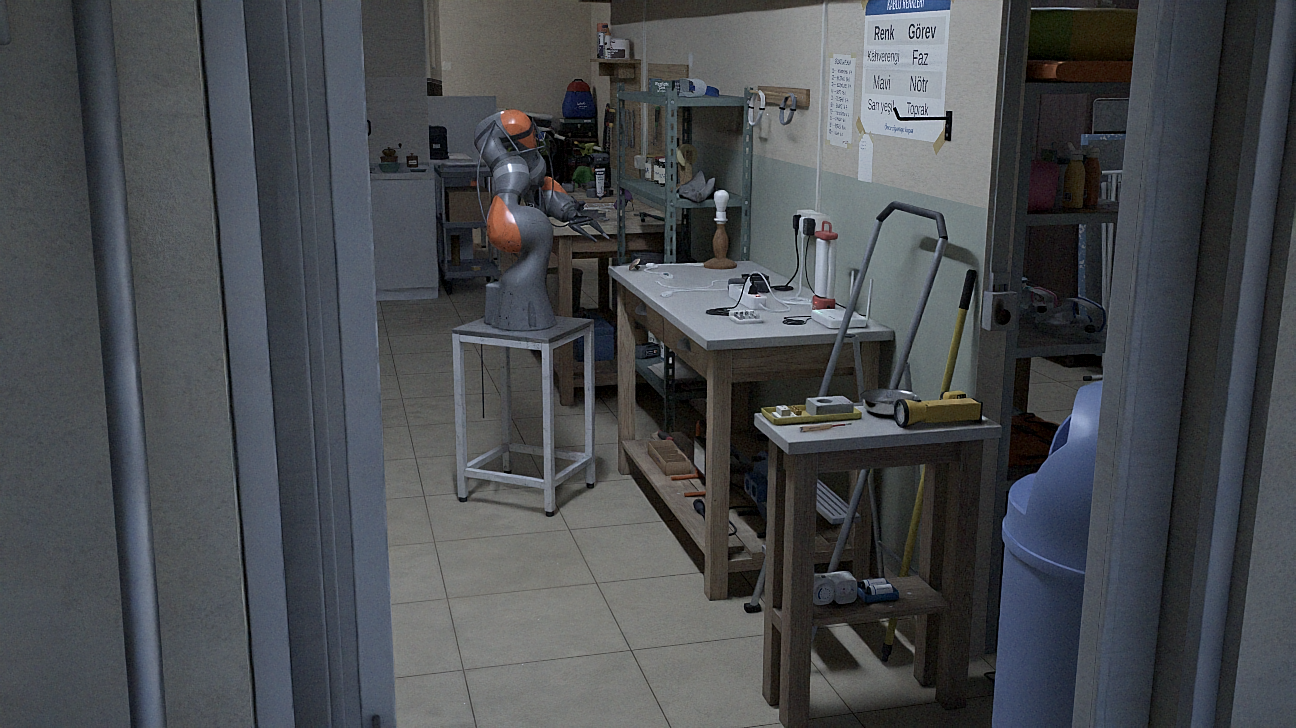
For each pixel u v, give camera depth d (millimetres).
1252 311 1196
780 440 2993
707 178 5633
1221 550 1253
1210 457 1241
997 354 3348
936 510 3271
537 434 5609
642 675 3442
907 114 3659
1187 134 1247
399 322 7926
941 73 3445
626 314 4912
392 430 5662
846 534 3391
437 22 12399
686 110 5824
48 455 935
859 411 3135
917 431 3027
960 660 3241
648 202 6708
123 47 884
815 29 4306
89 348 925
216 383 953
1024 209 3277
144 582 902
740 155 5164
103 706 989
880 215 3624
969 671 3473
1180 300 1290
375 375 1003
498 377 6591
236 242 951
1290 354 1195
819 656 3554
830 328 3832
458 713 3243
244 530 1004
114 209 869
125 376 882
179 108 902
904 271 3736
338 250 973
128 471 889
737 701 3306
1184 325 1299
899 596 3240
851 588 3199
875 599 3202
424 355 7065
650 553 4279
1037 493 2343
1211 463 1240
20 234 896
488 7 12158
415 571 4127
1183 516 1335
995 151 3209
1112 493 1334
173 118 903
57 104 882
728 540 4001
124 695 991
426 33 13439
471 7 12118
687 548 4323
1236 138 1227
